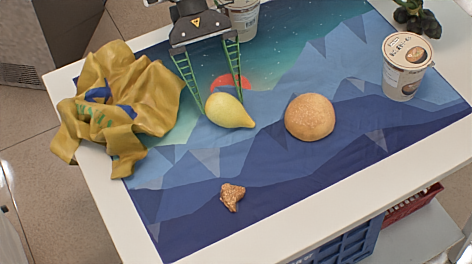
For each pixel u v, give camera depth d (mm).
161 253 1005
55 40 2084
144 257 1002
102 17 2476
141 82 1185
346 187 1067
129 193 1079
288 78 1225
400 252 1596
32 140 2106
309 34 1299
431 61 1093
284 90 1207
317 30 1305
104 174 1106
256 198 1061
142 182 1091
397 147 1112
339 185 1070
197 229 1029
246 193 1068
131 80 1217
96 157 1130
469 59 1240
